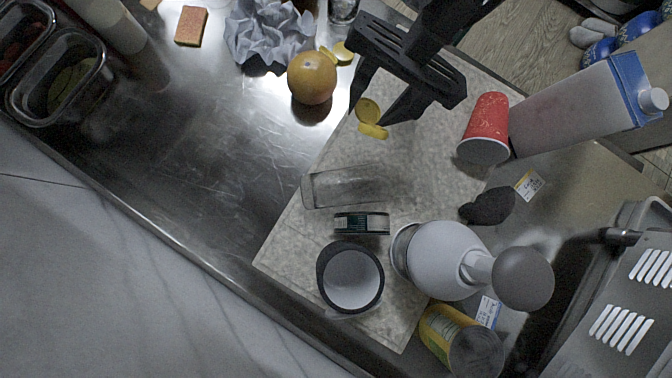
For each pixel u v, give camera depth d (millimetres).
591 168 488
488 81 500
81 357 149
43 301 166
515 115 457
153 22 494
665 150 1447
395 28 299
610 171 489
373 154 469
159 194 447
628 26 1208
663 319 309
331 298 334
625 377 305
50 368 133
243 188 455
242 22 480
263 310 371
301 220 447
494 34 1505
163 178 452
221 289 358
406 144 474
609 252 465
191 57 486
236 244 441
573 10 1560
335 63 467
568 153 490
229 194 452
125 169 451
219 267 389
